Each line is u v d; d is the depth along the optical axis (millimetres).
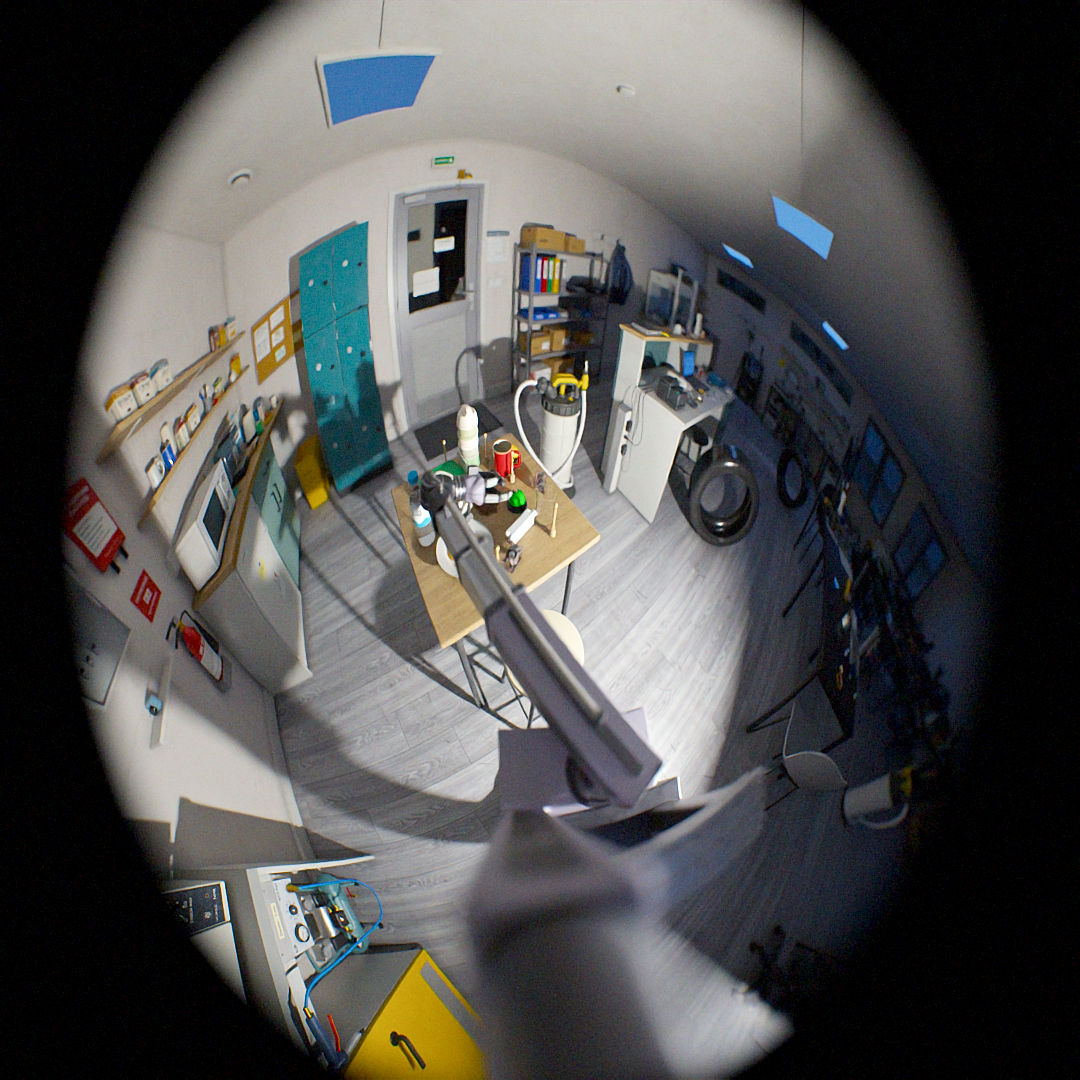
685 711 1200
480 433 2618
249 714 465
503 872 69
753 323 3744
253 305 671
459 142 1123
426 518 807
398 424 2514
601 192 2204
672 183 1465
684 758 1024
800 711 596
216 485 428
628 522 2055
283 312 1029
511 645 465
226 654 436
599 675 1369
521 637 476
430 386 2601
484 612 498
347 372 1514
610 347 3883
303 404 1662
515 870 72
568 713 397
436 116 599
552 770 453
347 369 1501
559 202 2111
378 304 1769
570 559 885
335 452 1750
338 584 1520
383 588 1568
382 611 1472
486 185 1618
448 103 485
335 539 1741
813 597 1549
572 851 97
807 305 1549
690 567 1823
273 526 1073
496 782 998
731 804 153
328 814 561
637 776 320
